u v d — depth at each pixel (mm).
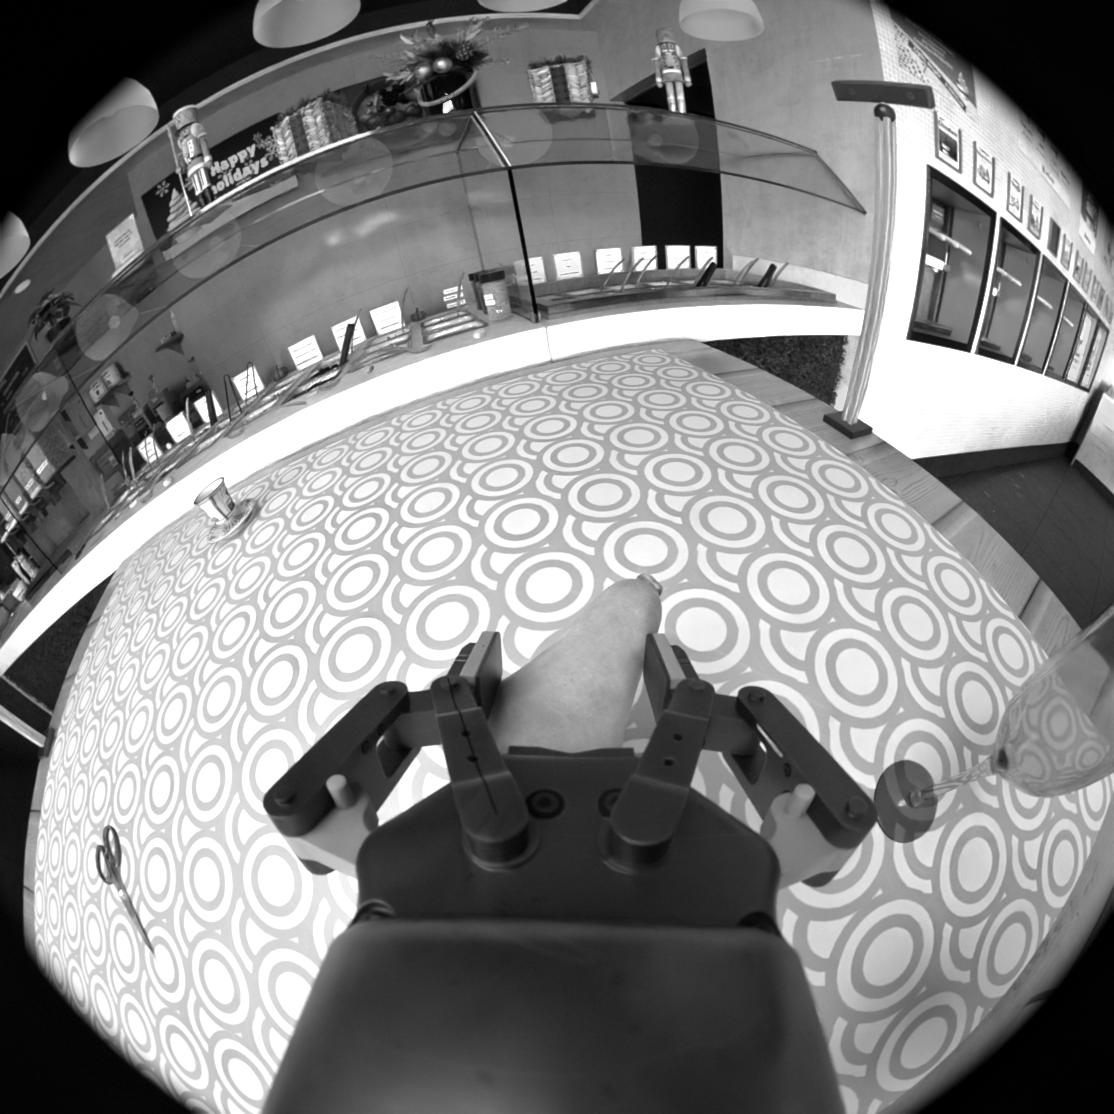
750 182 939
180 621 368
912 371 989
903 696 195
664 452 432
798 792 63
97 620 428
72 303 339
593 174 1586
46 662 651
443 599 326
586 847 58
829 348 1016
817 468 379
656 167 2040
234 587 393
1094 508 972
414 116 1004
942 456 1341
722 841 56
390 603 332
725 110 735
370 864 51
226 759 233
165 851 163
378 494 468
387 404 716
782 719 88
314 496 505
